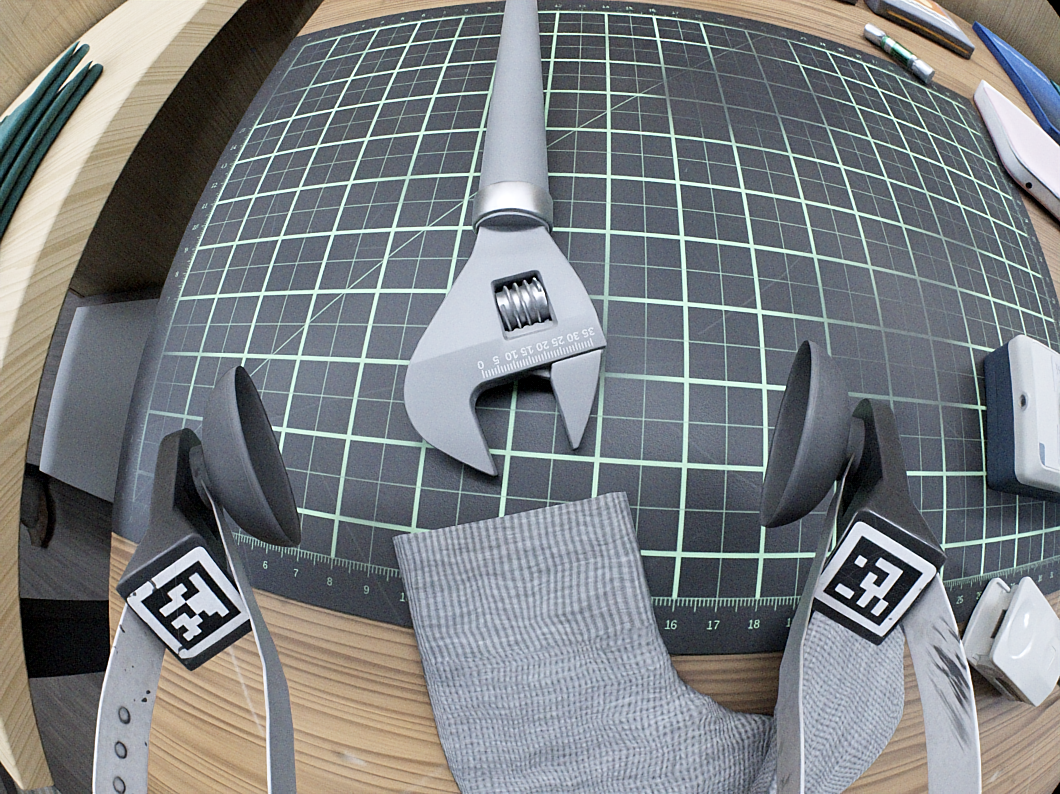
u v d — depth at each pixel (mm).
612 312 152
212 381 162
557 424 144
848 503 86
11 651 101
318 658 134
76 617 182
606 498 129
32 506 917
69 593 914
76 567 933
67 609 185
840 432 77
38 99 143
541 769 112
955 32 173
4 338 121
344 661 133
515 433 145
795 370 104
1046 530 107
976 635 102
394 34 211
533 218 141
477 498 141
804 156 162
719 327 147
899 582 59
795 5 201
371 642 134
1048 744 68
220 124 566
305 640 136
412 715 127
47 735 769
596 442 141
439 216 169
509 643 121
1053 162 129
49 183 149
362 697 130
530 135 146
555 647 120
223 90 498
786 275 149
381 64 203
